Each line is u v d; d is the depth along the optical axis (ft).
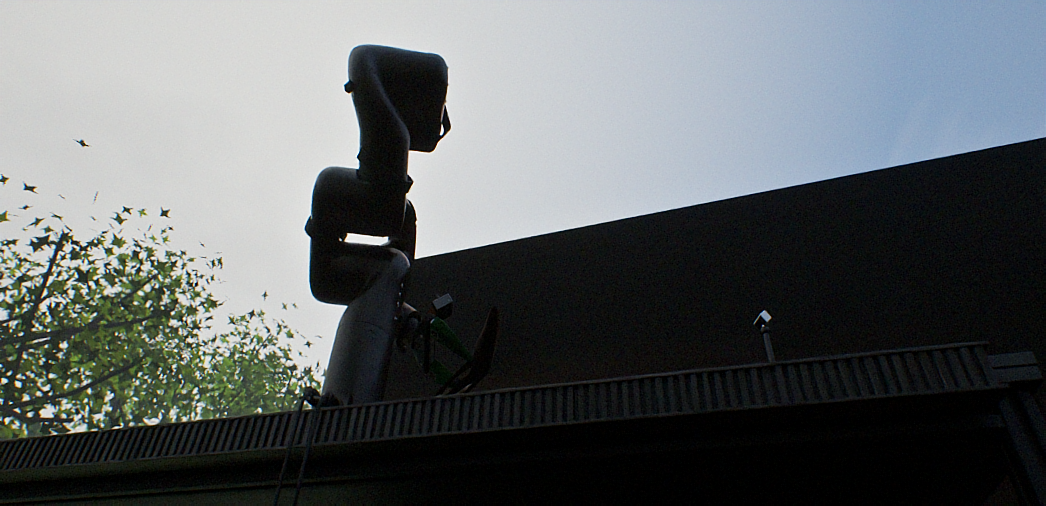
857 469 2.323
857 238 7.726
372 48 3.185
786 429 2.010
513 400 2.177
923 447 1.926
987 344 1.835
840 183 8.277
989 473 2.067
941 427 1.864
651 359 7.662
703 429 2.072
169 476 2.585
